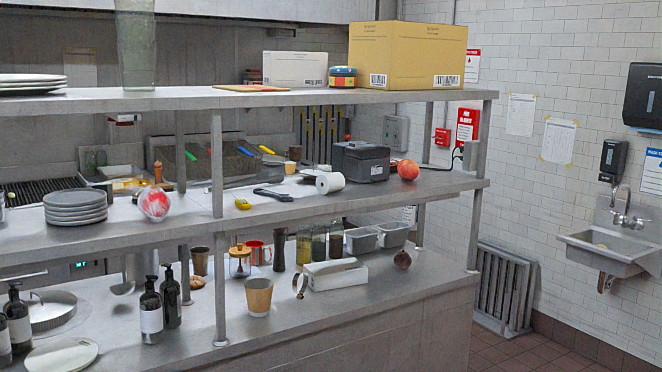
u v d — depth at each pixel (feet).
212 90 5.492
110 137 12.698
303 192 6.267
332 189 6.166
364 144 7.054
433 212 14.374
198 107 4.786
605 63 10.035
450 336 7.616
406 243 8.683
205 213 5.357
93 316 6.029
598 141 10.327
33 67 11.902
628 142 9.796
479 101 12.646
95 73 12.635
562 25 10.669
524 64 11.507
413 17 14.156
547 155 11.294
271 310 6.309
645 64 9.039
